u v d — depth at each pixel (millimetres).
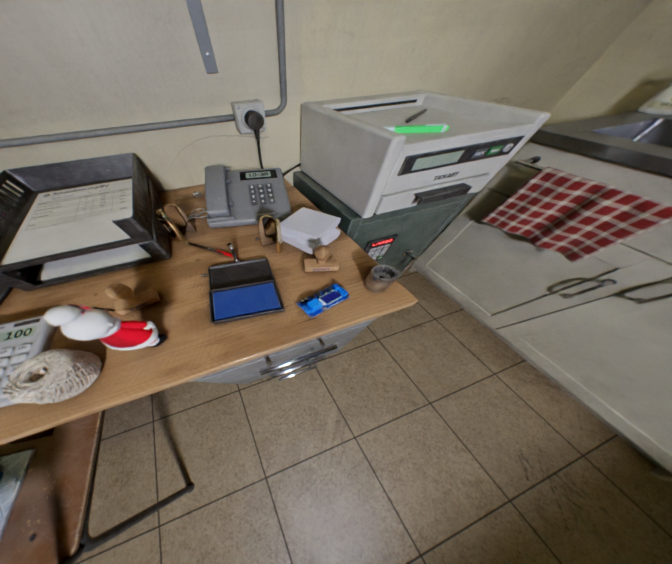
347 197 527
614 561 581
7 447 452
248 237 470
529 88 738
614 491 667
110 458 751
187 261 425
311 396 863
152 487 700
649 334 567
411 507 656
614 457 719
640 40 653
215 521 648
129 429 806
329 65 502
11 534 372
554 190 557
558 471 700
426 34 511
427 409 823
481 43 567
